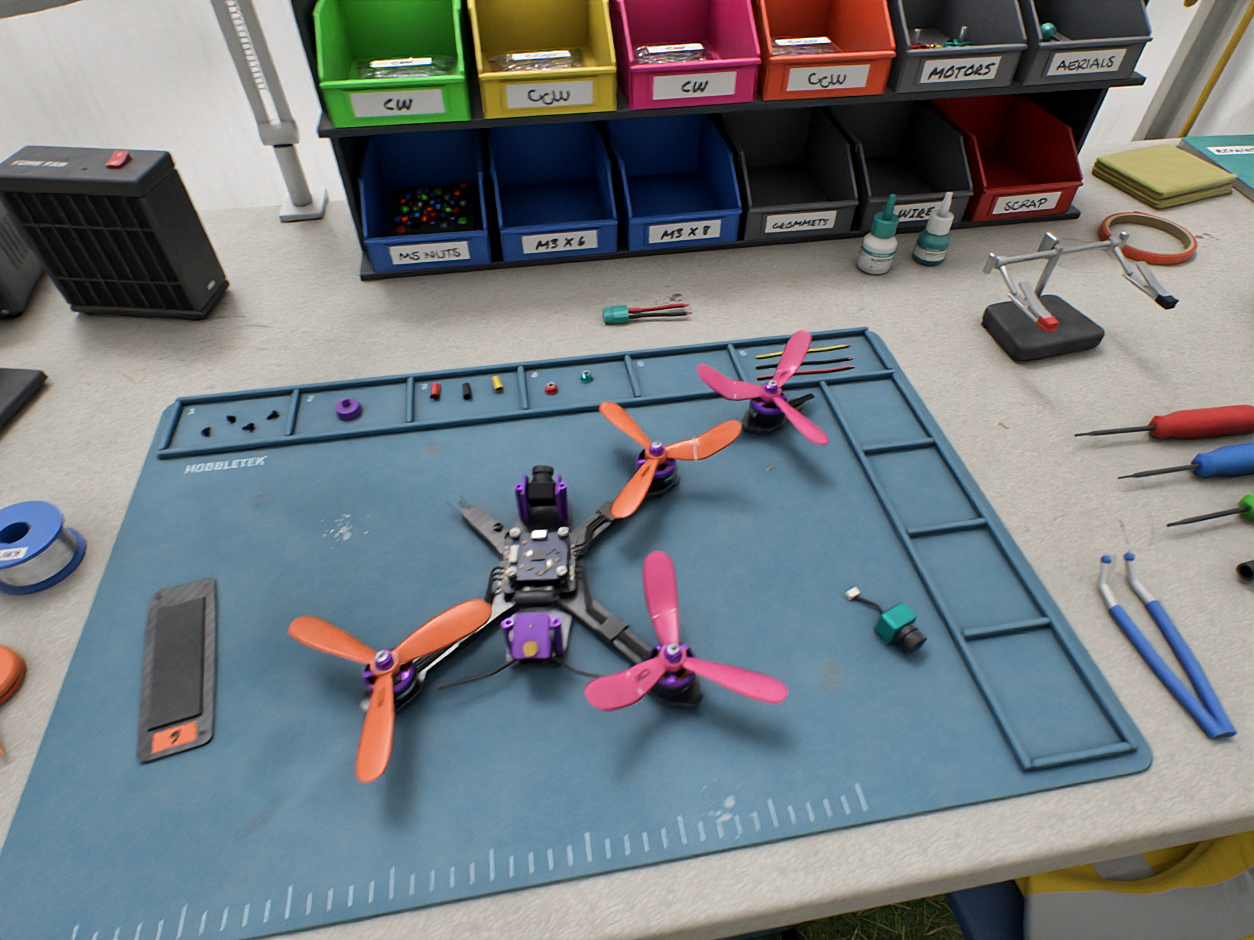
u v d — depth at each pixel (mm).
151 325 663
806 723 414
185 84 769
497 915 352
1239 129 1027
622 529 506
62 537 479
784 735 409
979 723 414
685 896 358
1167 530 512
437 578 478
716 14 710
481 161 715
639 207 790
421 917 351
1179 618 465
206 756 399
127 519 509
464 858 366
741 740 407
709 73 626
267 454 552
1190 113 952
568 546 477
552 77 608
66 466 546
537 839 372
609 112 637
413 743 404
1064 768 398
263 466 543
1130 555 474
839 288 710
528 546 467
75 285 647
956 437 573
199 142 811
